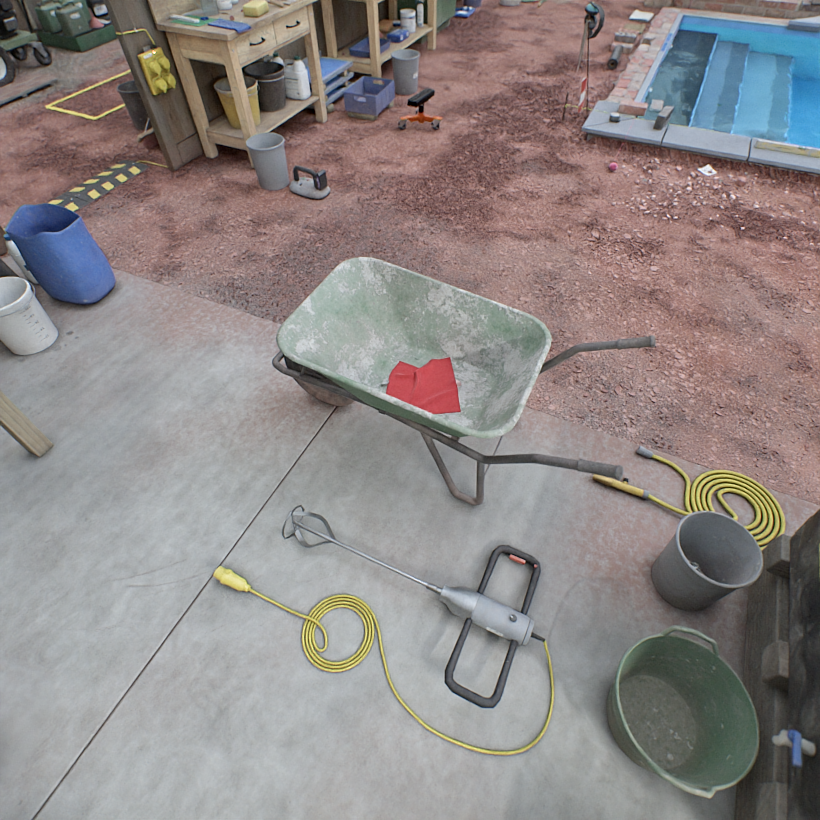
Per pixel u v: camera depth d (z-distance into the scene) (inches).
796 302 111.15
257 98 147.45
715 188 141.39
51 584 72.89
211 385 96.89
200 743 60.67
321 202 139.20
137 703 63.35
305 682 64.72
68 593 72.06
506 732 61.18
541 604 70.68
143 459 86.33
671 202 138.29
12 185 146.28
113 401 94.52
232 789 57.87
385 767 59.08
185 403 94.11
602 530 77.61
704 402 93.67
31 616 70.10
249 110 140.02
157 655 66.84
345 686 64.41
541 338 73.92
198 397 95.01
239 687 64.41
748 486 81.52
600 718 62.03
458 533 77.45
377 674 65.25
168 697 63.75
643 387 96.07
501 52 215.88
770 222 131.73
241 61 132.26
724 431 89.36
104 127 170.71
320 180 136.35
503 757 59.61
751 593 70.38
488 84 192.89
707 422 90.65
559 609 70.24
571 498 81.11
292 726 61.71
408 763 59.30
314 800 57.20
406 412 69.96
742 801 55.55
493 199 139.72
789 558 62.37
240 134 147.47
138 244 127.03
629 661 60.87
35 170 152.07
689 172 148.72
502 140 162.51
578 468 58.37
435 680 64.77
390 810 56.60
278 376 98.26
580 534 77.22
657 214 134.03
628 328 106.49
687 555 74.25
